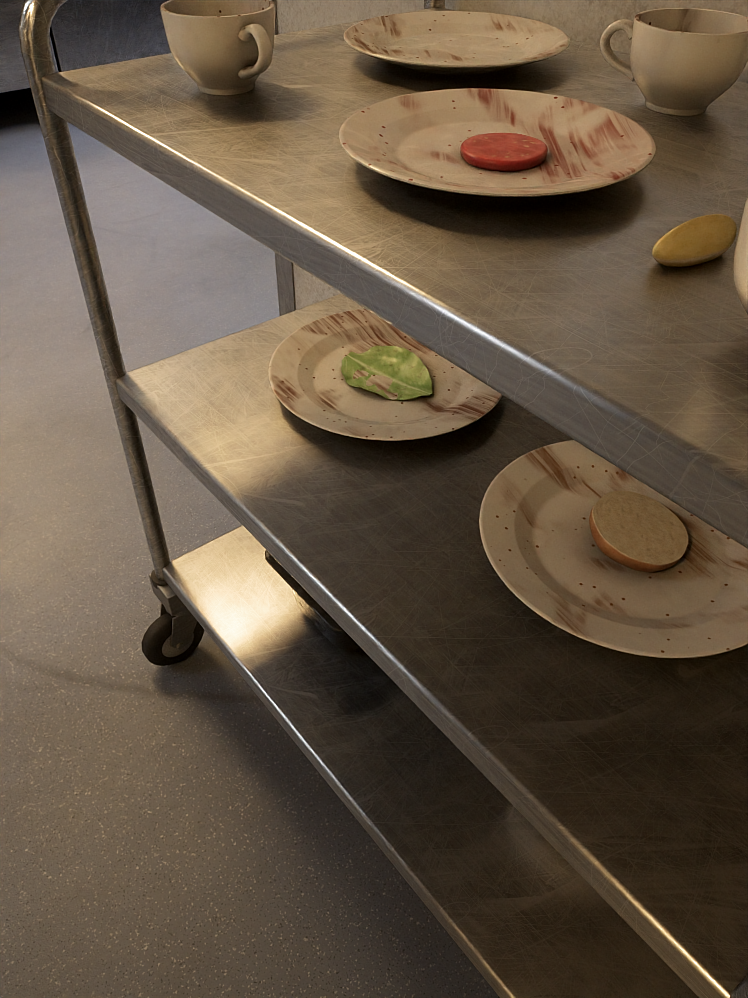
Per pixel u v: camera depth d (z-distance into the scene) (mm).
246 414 871
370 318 989
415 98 600
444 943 954
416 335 426
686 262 428
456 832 851
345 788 888
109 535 1467
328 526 741
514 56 737
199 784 1104
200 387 910
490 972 753
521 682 613
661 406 337
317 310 1043
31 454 1642
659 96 621
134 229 2465
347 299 1065
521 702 600
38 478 1586
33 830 1054
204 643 1284
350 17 1106
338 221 478
